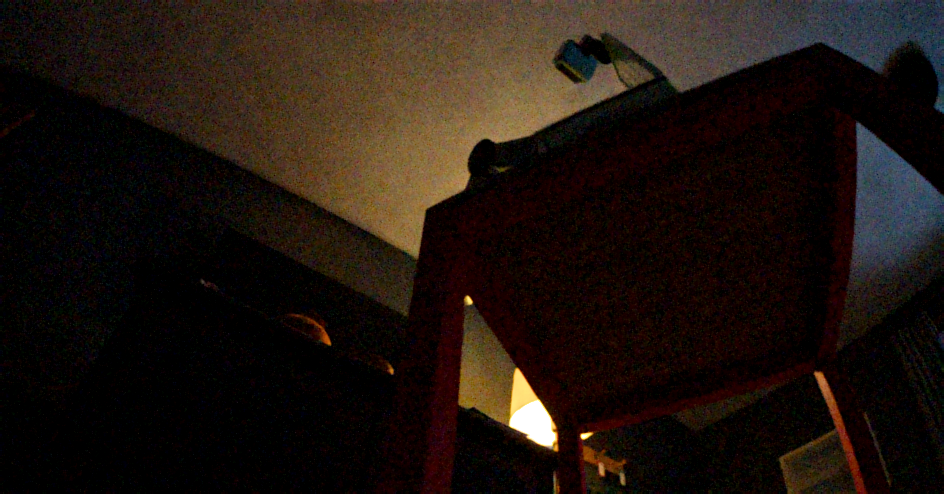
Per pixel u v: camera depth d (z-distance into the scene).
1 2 1.410
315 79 1.706
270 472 0.655
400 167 1.976
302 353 0.792
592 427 0.562
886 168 1.091
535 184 0.322
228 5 1.478
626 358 0.487
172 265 1.635
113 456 0.553
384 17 1.449
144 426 0.597
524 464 0.913
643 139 0.267
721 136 0.242
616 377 0.517
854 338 1.889
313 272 1.798
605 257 0.389
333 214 2.257
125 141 1.857
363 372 0.813
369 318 1.816
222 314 0.755
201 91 1.816
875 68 0.822
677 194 0.317
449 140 1.817
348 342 1.712
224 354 0.721
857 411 0.296
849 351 1.925
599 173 0.299
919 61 0.635
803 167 0.249
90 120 1.821
